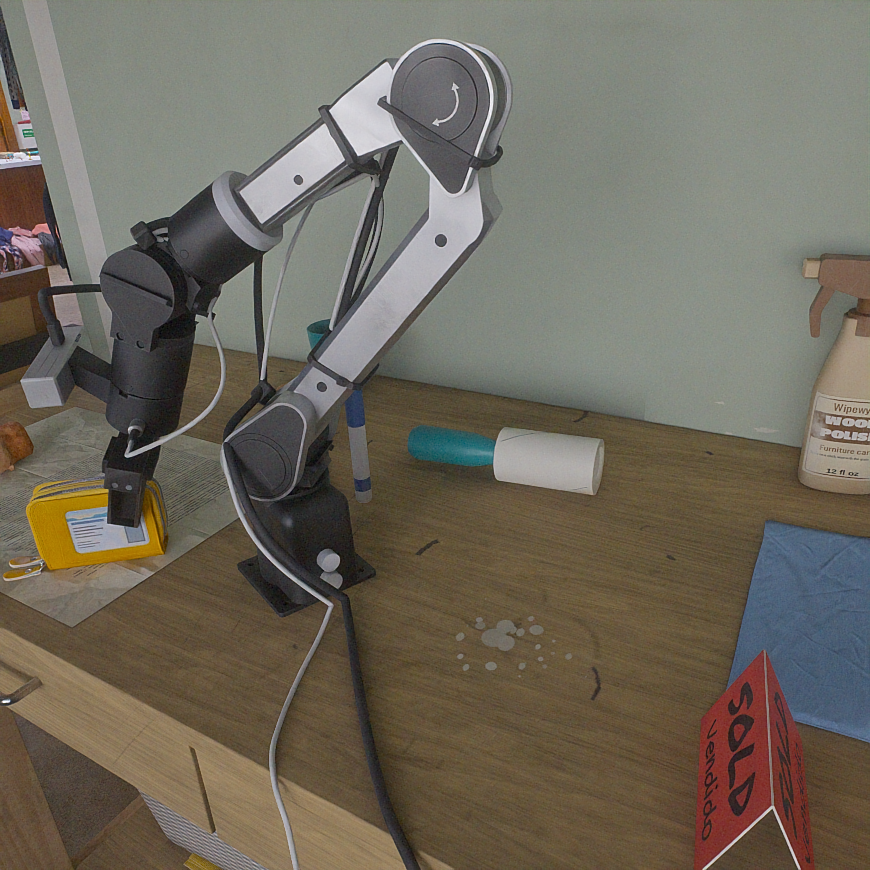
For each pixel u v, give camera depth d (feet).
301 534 1.882
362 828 1.390
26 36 3.885
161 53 3.459
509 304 3.027
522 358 3.094
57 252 15.707
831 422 2.256
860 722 1.514
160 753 1.976
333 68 3.023
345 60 2.981
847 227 2.309
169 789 2.039
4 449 2.728
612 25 2.430
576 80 2.554
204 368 3.740
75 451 2.915
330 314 3.546
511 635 1.824
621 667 1.706
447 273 1.589
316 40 3.013
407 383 3.404
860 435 2.239
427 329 3.287
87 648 1.862
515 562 2.098
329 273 3.452
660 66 2.404
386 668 1.743
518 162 2.775
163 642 1.868
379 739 1.554
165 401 1.931
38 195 22.778
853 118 2.193
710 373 2.710
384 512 2.382
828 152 2.258
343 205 3.261
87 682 1.794
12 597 2.066
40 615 1.993
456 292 3.135
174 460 2.796
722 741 1.405
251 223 1.641
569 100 2.592
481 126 1.386
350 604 1.966
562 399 3.072
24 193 22.407
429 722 1.588
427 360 3.354
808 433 2.327
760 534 2.161
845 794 1.381
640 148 2.533
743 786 1.243
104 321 4.505
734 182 2.424
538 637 1.812
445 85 1.365
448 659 1.759
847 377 2.198
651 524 2.238
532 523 2.278
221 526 2.349
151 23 3.420
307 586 1.856
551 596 1.953
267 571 2.031
